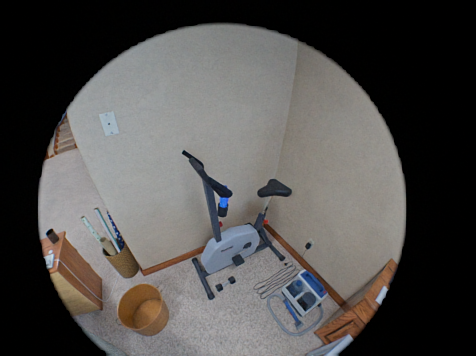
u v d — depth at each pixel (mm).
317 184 1310
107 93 723
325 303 1417
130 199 1126
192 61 820
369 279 1073
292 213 1672
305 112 1193
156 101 863
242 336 1239
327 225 1330
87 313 1292
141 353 1104
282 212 1807
